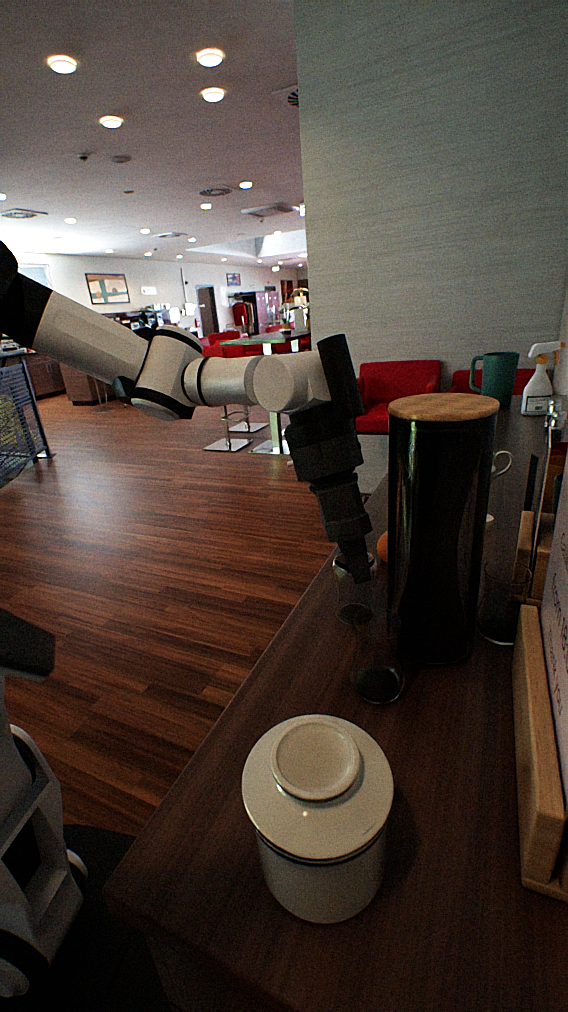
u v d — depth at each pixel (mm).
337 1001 285
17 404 4513
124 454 4896
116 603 2316
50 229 7418
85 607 2308
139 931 908
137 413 6982
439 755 430
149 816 1310
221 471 4088
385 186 2418
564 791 309
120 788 1396
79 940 921
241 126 3998
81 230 7728
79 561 2763
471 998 281
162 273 12890
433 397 486
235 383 617
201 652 1925
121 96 3261
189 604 2252
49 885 831
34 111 3361
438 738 446
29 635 186
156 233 8655
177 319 13649
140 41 2638
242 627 2053
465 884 335
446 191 2315
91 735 1586
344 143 2421
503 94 2087
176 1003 431
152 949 399
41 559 2831
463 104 2158
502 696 485
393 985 289
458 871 343
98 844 1088
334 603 660
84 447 5330
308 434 545
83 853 1072
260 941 315
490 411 420
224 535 2913
